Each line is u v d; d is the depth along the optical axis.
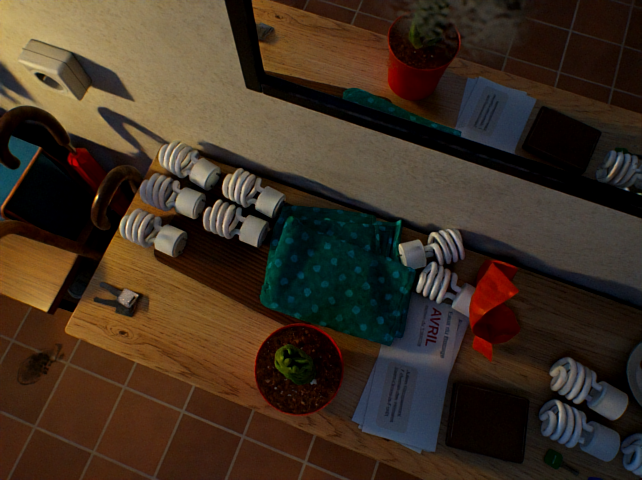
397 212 0.828
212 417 1.501
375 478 1.447
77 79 0.750
